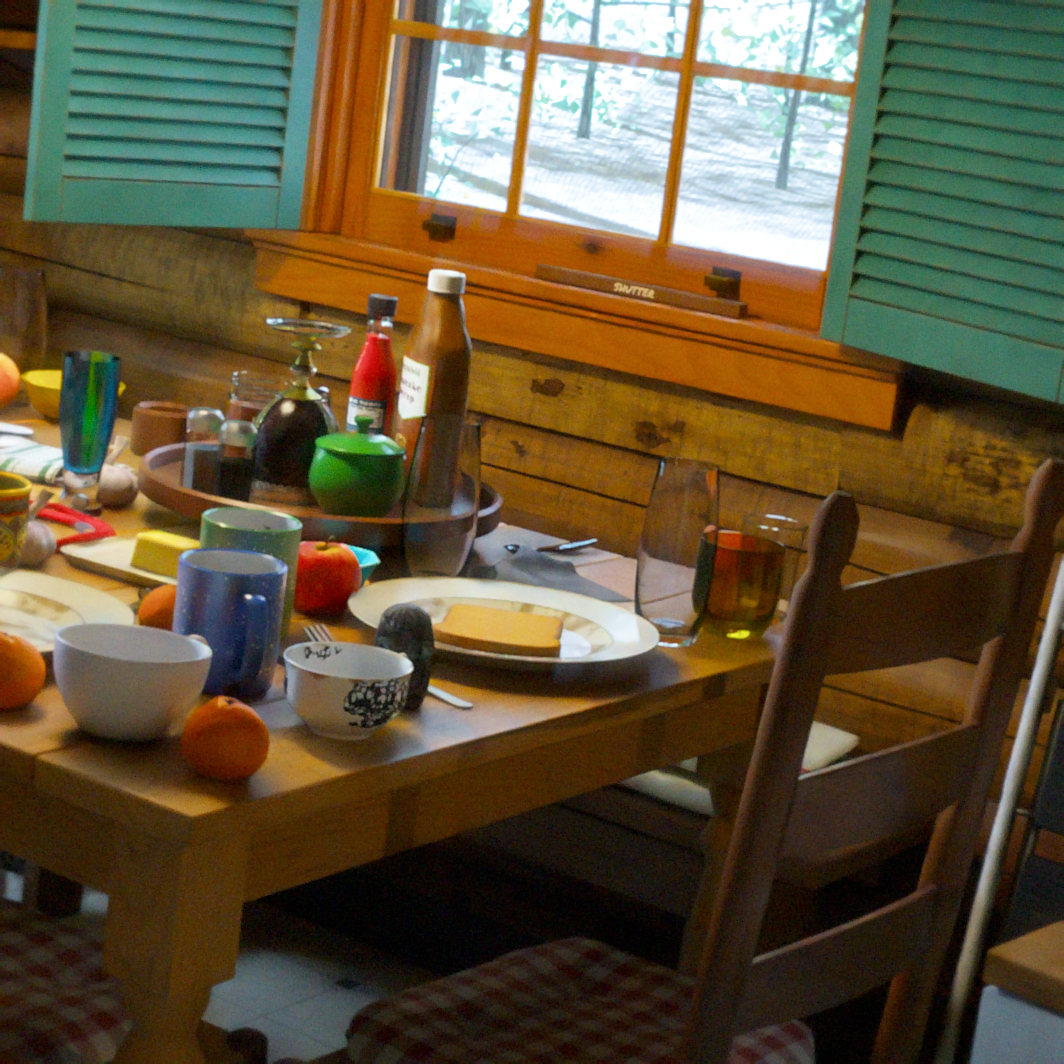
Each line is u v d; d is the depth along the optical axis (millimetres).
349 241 3280
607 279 3058
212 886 1710
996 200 2600
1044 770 2719
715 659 2162
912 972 1970
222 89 3168
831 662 1669
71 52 2991
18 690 1760
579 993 2099
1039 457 2765
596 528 3130
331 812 1818
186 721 1804
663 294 3014
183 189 3153
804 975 1775
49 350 3671
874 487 2895
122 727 1708
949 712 2856
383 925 3387
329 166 3323
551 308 3097
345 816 1833
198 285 3482
